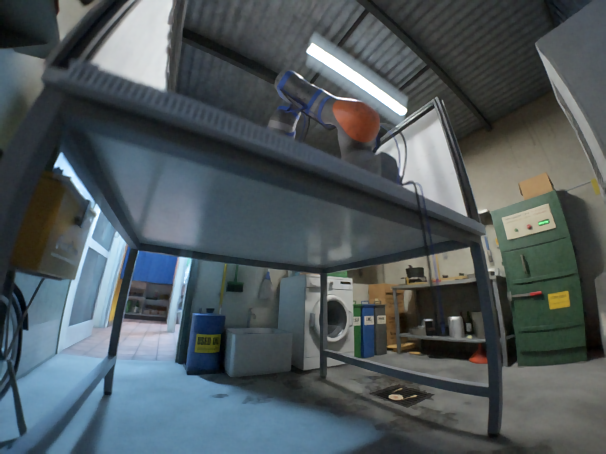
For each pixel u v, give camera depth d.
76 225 0.801
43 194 0.613
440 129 1.281
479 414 0.867
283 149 0.452
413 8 1.510
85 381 0.652
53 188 0.635
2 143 0.710
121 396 0.996
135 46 0.642
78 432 0.568
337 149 3.309
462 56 1.825
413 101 2.386
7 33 0.529
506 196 2.245
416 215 0.706
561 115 1.810
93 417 0.715
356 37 1.788
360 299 3.107
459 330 2.032
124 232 0.932
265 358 1.726
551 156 1.887
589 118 0.671
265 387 1.408
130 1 0.408
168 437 0.726
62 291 1.402
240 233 1.027
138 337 2.630
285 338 1.864
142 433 0.711
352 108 0.846
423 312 2.805
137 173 0.554
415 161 1.408
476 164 2.609
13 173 0.238
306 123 2.819
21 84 0.722
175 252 1.394
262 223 0.887
